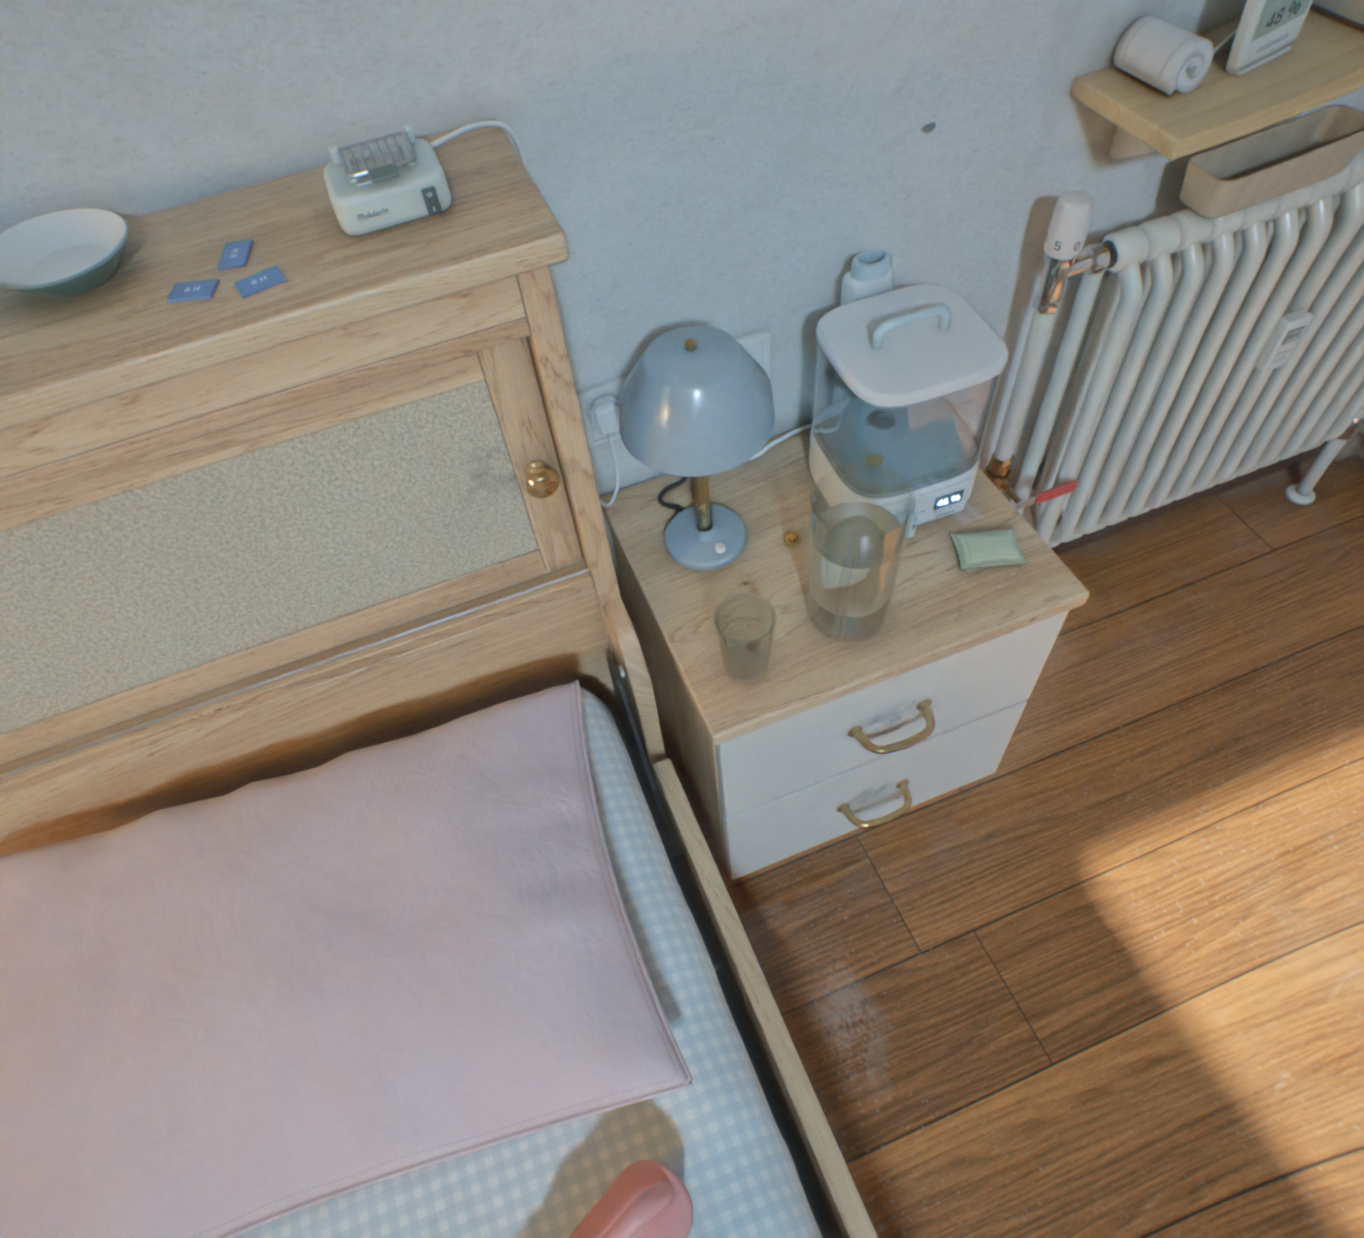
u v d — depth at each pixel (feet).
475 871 2.673
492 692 3.658
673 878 3.157
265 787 2.970
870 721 3.642
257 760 3.435
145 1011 2.474
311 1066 2.384
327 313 2.186
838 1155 2.947
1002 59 3.131
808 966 4.480
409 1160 2.388
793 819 4.138
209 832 2.837
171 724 3.124
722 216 3.190
